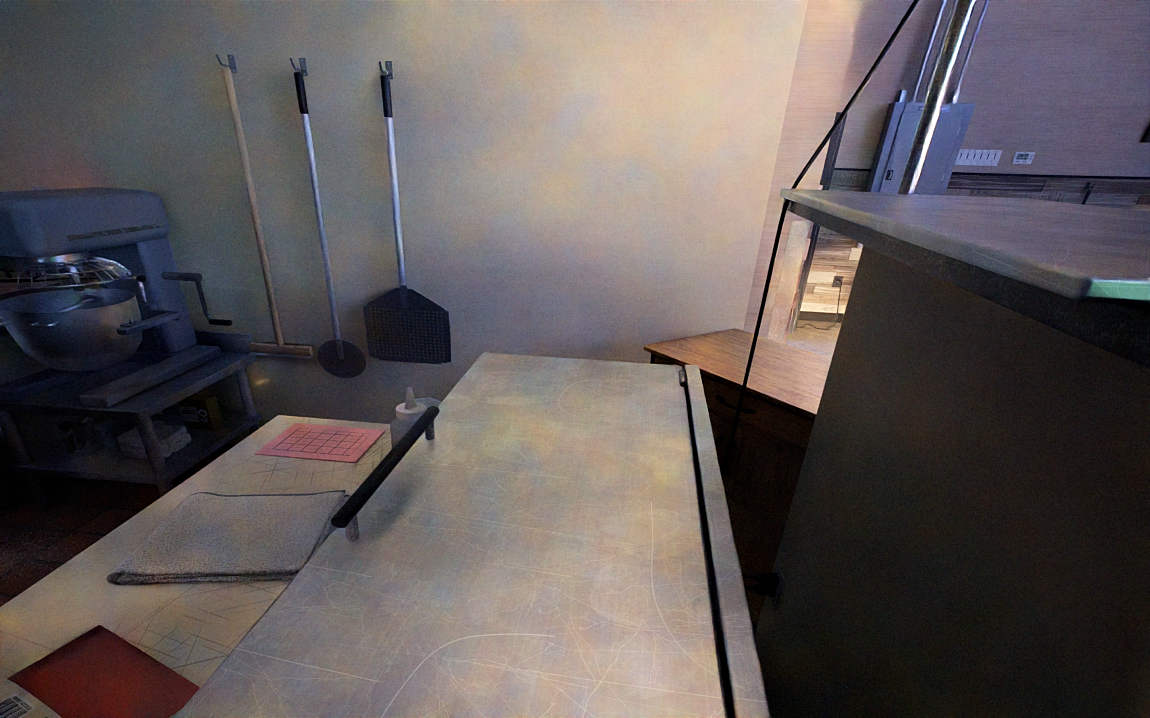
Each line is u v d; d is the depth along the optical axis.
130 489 2.361
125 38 1.987
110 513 2.211
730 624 0.487
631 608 0.502
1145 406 0.470
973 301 0.716
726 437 1.623
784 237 2.054
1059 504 0.546
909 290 0.888
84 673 0.584
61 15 1.978
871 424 0.974
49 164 2.212
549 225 2.120
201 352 2.325
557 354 2.350
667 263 2.138
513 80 1.917
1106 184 4.480
